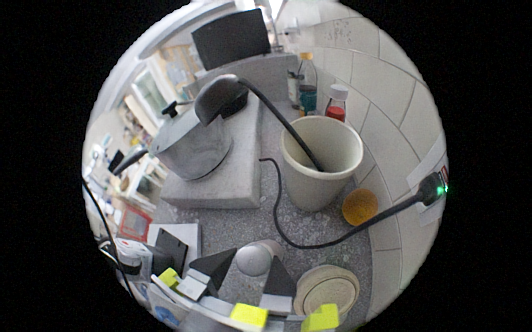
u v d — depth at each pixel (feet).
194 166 0.625
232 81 0.348
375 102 0.407
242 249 0.373
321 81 1.026
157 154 0.483
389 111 0.327
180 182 0.780
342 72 0.599
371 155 0.560
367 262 0.435
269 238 0.690
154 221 0.902
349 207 0.535
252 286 0.522
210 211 0.872
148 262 0.391
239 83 0.362
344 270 0.366
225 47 1.077
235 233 0.744
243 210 0.831
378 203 0.498
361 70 0.400
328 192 0.460
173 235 0.738
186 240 0.704
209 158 0.661
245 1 0.552
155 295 0.394
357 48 0.317
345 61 0.498
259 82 1.534
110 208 1.988
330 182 0.388
